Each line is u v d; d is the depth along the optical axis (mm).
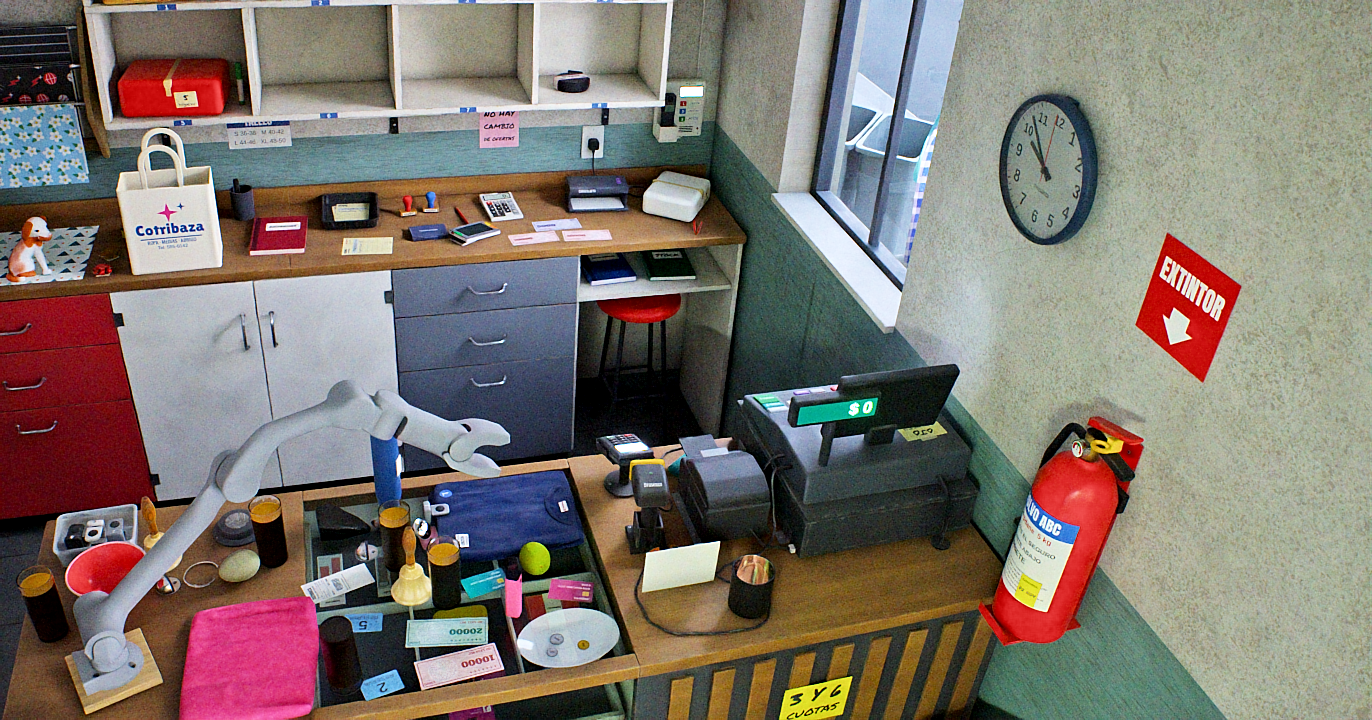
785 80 3150
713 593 2120
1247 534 1628
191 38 3052
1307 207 1466
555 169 3663
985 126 2210
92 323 2966
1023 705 2262
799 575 2184
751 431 2421
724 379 3835
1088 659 2037
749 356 3649
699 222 3561
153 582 1743
